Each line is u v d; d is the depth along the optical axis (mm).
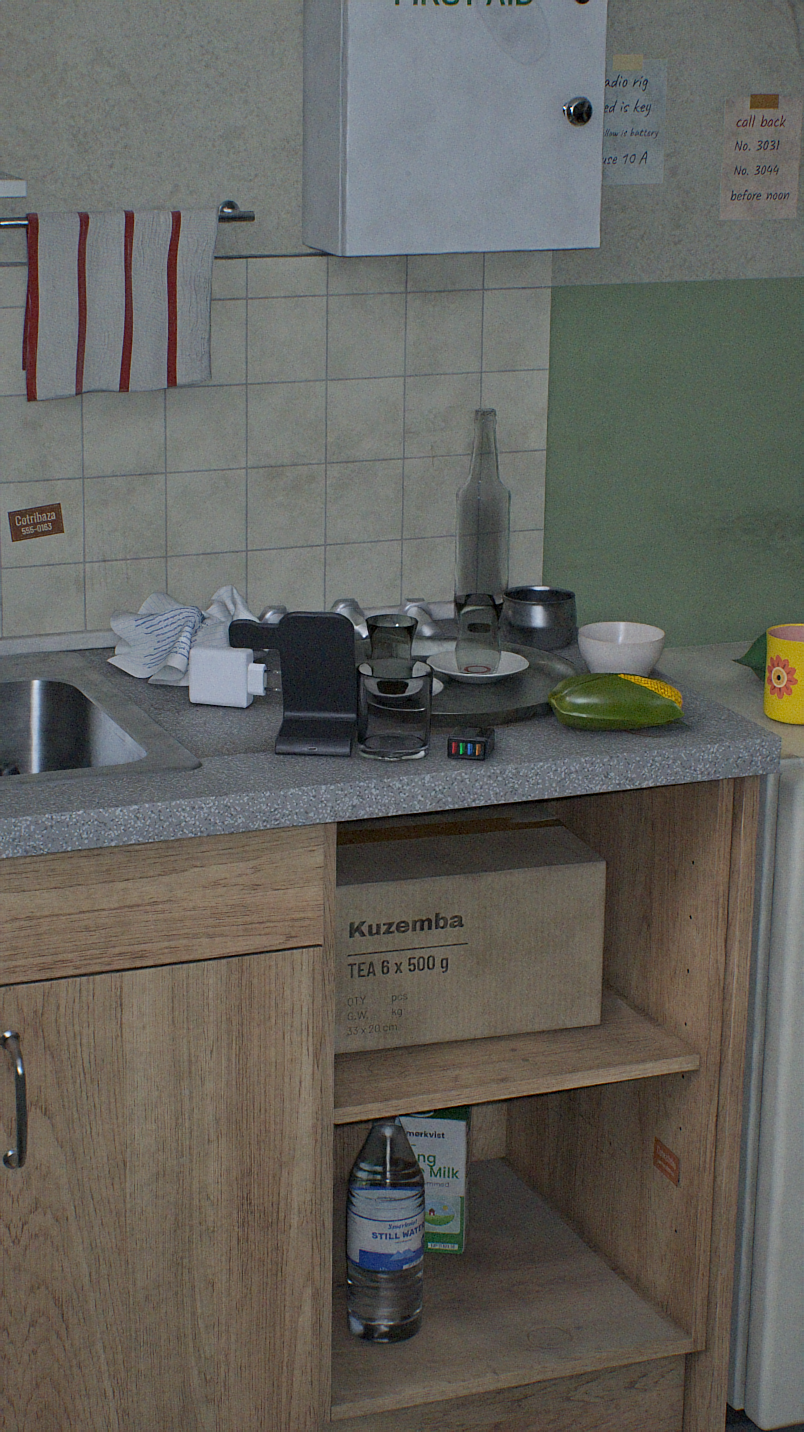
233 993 2871
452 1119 3376
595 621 3574
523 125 3206
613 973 3340
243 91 3219
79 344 3148
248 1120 2917
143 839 2744
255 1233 2955
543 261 3405
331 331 3326
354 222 3160
